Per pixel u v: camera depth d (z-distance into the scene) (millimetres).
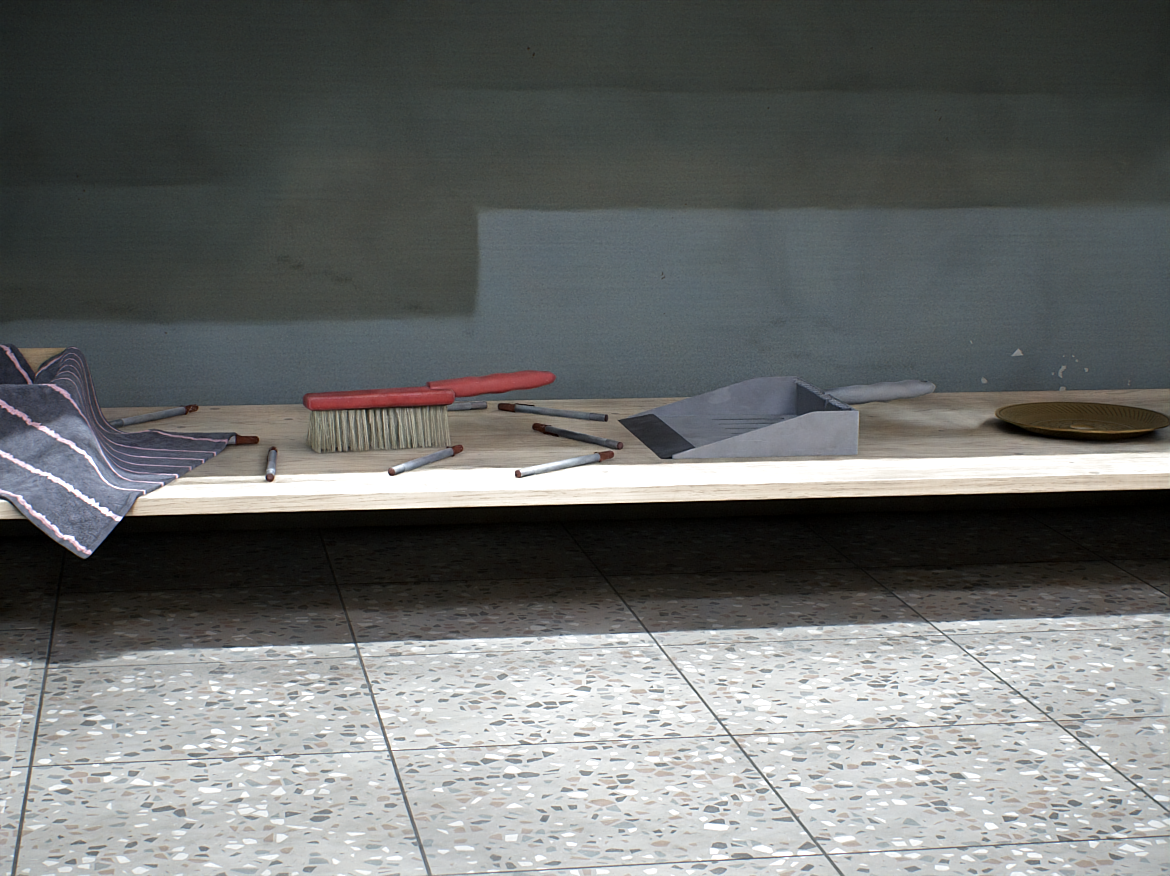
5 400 2309
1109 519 2970
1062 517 2979
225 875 1711
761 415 2739
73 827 1808
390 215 2824
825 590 2584
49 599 2505
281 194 2796
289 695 2163
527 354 2885
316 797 1883
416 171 2820
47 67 2722
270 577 2614
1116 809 1877
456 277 2852
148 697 2152
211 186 2780
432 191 2828
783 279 2926
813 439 2505
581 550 2763
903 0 2890
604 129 2852
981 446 2575
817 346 2950
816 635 2395
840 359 2958
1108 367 3025
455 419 2707
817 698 2174
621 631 2402
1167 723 2109
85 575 2613
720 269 2910
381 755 1992
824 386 2961
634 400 2856
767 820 1842
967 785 1932
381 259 2832
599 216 2870
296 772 1945
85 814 1837
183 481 2332
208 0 2741
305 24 2766
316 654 2303
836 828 1826
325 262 2820
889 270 2949
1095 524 2939
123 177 2760
